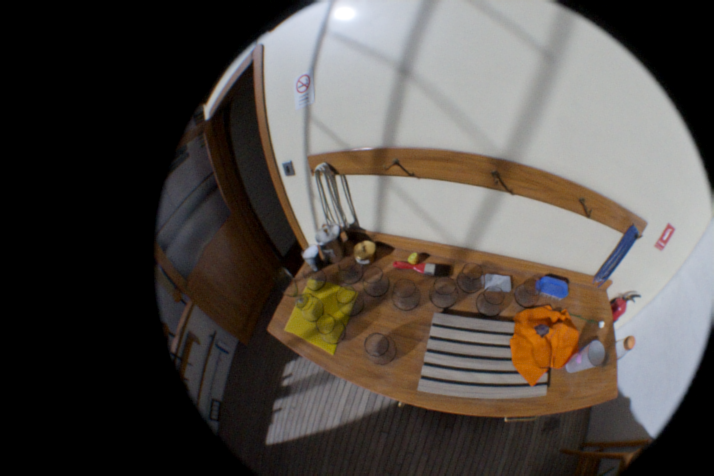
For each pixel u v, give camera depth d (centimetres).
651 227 39.7
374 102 41.4
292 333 54.6
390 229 79.8
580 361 41.5
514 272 77.6
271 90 30.3
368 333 59.0
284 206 81.6
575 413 87.0
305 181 68.2
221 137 45.8
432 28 20.1
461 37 21.9
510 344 54.5
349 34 19.5
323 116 44.8
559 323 56.7
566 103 28.8
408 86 36.8
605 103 21.8
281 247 185.5
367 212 75.5
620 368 76.5
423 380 47.5
